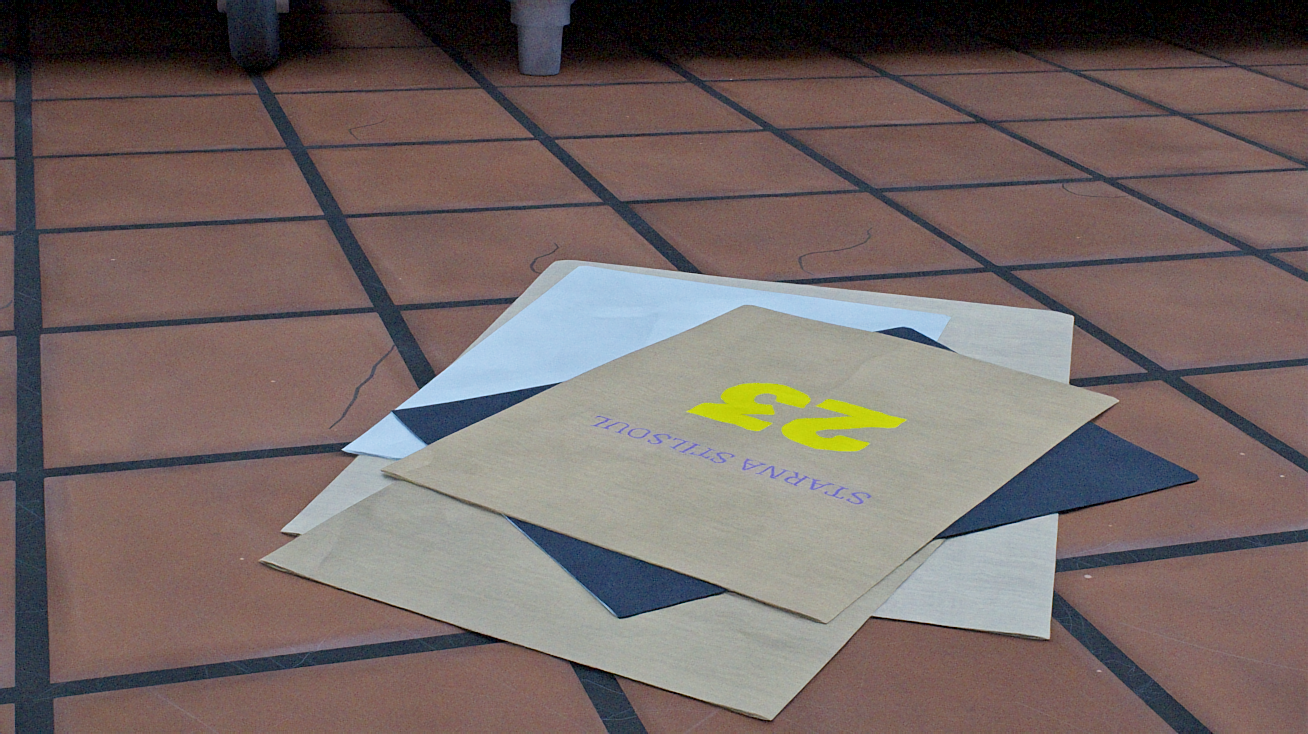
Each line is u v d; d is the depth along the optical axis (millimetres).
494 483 626
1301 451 695
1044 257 922
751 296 836
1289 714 512
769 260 897
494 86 1258
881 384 731
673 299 828
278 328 776
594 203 987
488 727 489
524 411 685
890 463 656
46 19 1417
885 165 1087
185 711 490
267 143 1077
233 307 800
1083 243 948
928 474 649
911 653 535
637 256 895
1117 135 1188
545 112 1183
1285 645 549
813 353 761
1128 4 1705
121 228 908
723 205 989
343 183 1000
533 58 1281
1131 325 826
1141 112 1258
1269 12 1695
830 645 534
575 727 491
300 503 615
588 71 1313
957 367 754
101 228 907
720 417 689
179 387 709
